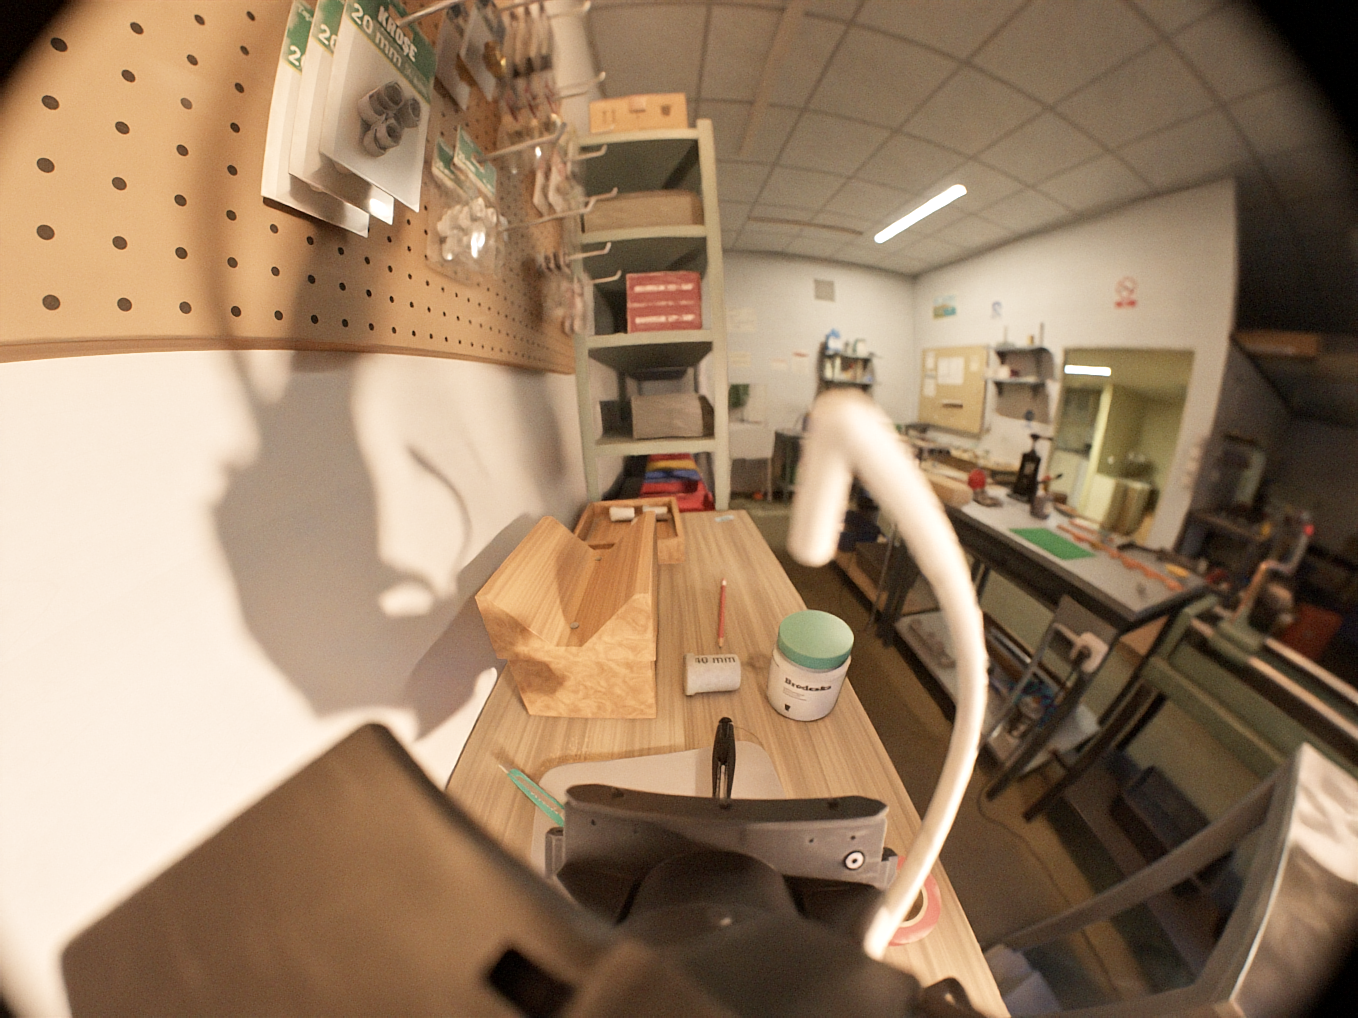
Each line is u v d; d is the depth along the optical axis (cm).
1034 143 64.7
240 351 9.3
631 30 58.2
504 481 45.4
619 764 28.1
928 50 44.6
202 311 6.0
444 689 28.4
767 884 7.3
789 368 370.6
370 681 19.3
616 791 10.2
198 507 8.2
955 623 5.4
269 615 12.1
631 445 90.4
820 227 233.6
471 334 30.4
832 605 198.3
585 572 41.0
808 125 111.1
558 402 70.2
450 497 32.3
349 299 14.3
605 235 67.6
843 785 24.0
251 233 6.8
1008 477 213.4
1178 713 58.8
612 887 8.3
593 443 89.7
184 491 7.5
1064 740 68.5
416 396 25.7
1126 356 122.8
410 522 25.9
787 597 52.8
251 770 8.8
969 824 69.1
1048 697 81.0
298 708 12.8
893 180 143.9
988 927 40.2
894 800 21.5
